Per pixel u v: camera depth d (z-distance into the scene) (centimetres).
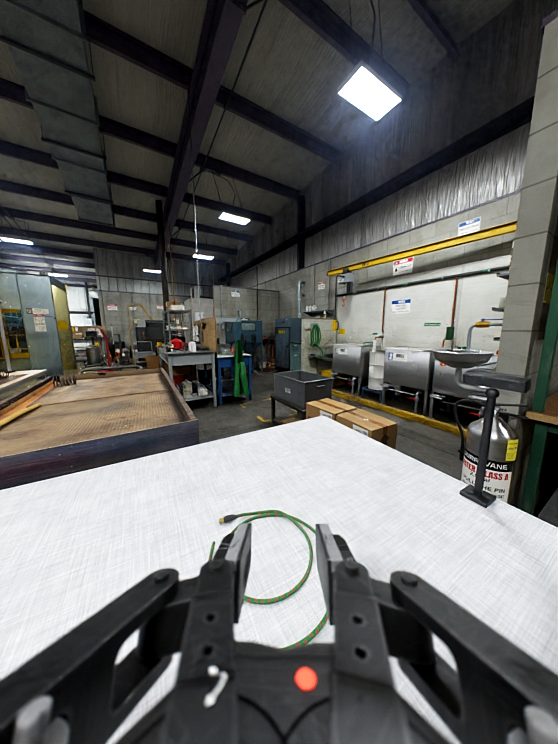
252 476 72.9
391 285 423.3
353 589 7.8
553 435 161.8
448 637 6.3
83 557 47.1
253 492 65.7
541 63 94.1
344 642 5.5
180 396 134.8
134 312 1055.7
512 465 101.6
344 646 5.4
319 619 36.9
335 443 93.8
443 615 6.8
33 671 5.3
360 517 56.9
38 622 36.6
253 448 90.0
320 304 591.2
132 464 79.5
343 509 59.4
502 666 5.4
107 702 6.0
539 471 107.9
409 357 341.8
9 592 40.8
